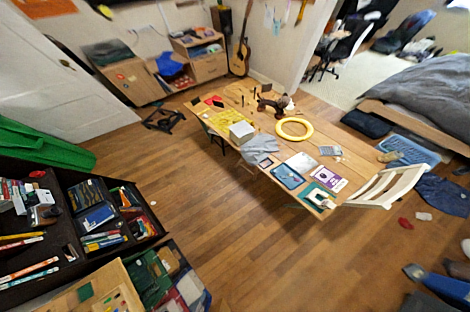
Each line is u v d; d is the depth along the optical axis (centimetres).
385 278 120.3
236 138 95.4
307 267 124.4
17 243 62.8
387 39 301.5
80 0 138.6
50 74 125.7
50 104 142.0
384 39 307.2
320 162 96.0
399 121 174.5
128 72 170.1
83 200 107.3
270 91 132.9
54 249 68.8
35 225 67.2
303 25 151.7
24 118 140.4
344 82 252.7
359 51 304.7
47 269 65.0
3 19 93.7
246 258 127.9
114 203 111.7
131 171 170.9
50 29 142.5
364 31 193.8
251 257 128.2
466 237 134.4
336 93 238.8
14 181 82.7
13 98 125.4
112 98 166.8
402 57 284.4
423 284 118.2
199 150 184.7
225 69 244.2
